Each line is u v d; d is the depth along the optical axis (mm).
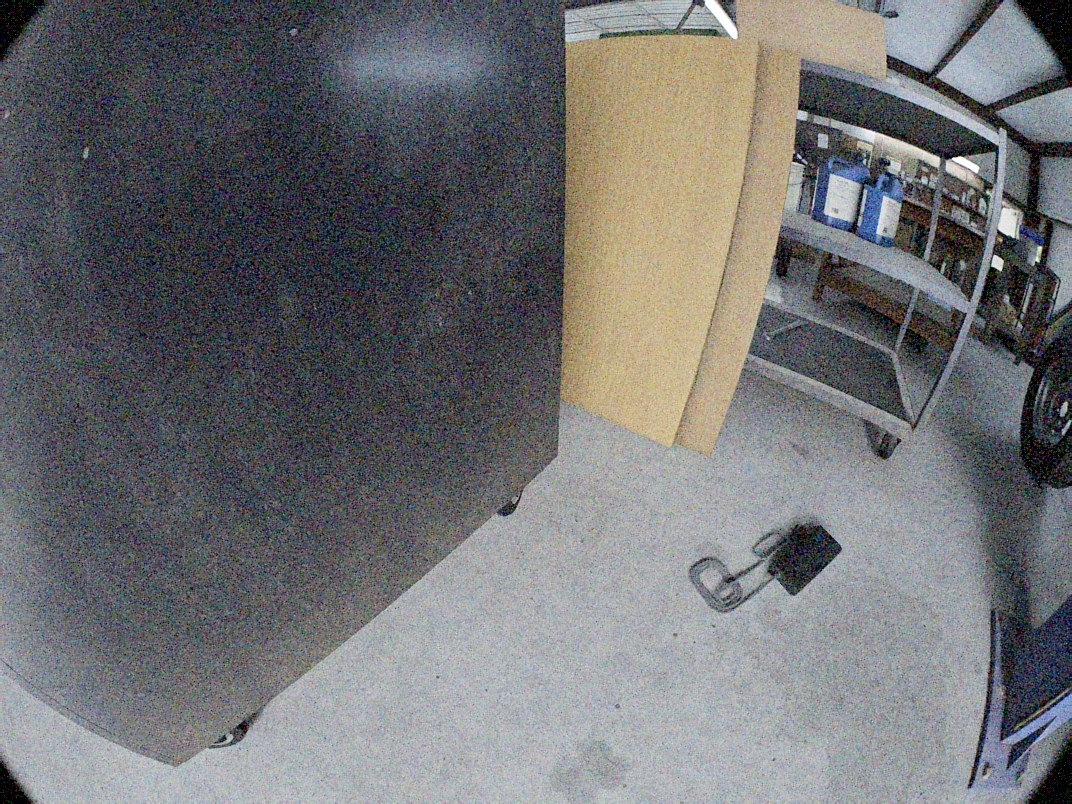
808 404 1114
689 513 805
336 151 228
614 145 838
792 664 503
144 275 157
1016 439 862
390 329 339
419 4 200
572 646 586
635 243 885
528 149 373
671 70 682
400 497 432
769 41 545
